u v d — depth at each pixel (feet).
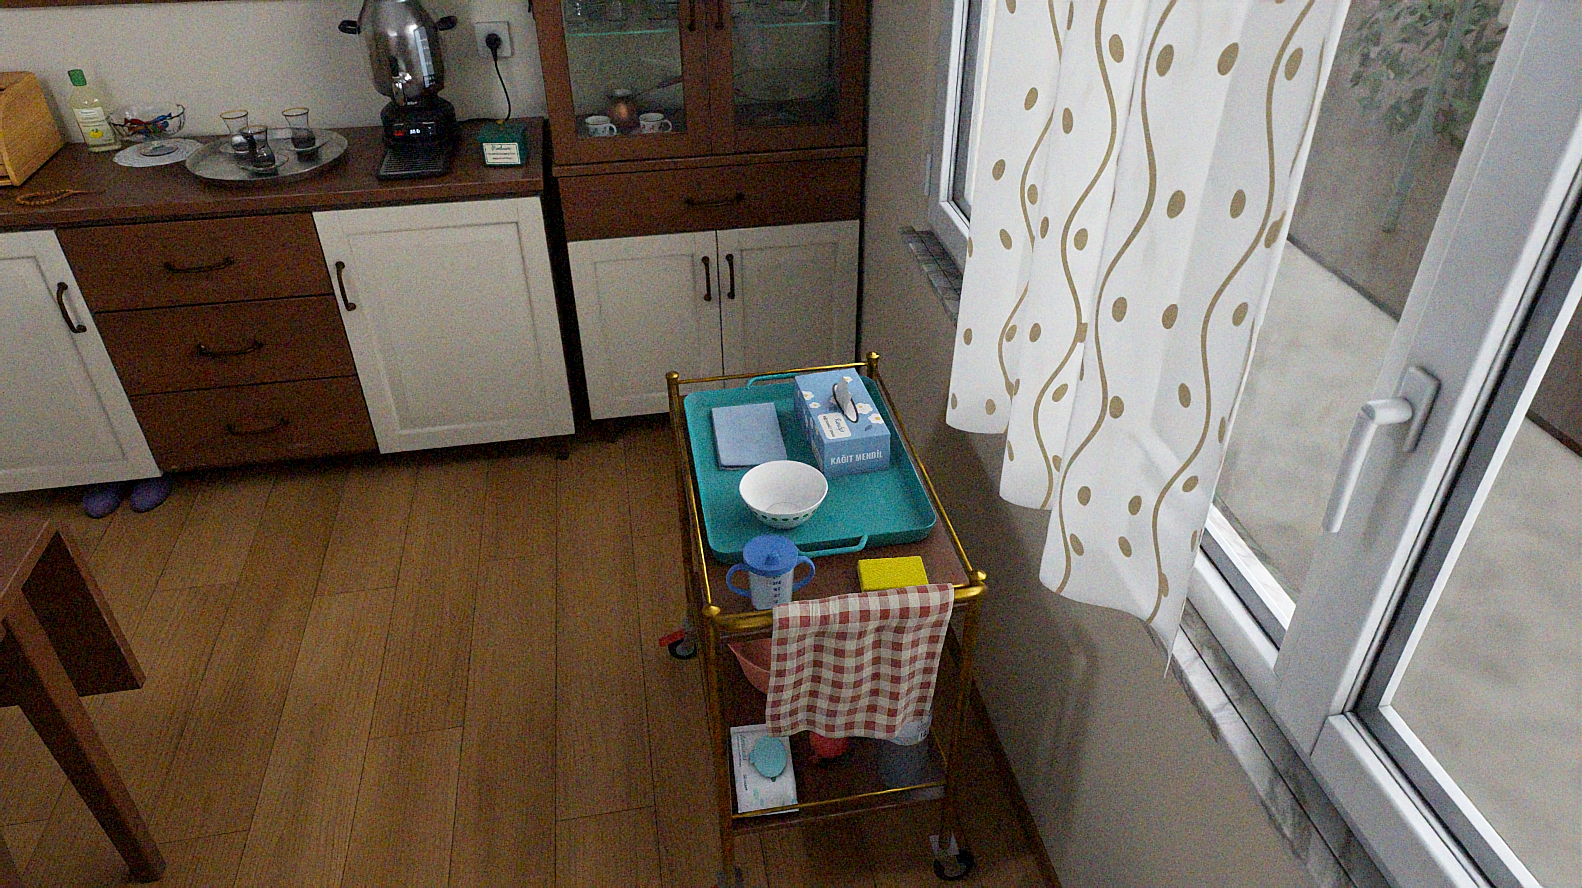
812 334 9.718
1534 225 2.570
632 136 8.403
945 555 5.392
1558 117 2.466
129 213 7.813
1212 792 4.320
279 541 9.036
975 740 7.290
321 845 6.651
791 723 4.957
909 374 8.317
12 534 5.249
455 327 8.827
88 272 8.036
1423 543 3.161
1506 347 2.775
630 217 8.764
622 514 9.314
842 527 5.555
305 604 8.409
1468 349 2.797
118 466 8.988
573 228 8.729
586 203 8.629
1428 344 2.933
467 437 9.441
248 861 6.565
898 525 5.567
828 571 5.296
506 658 7.927
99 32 8.513
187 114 8.965
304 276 8.349
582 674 7.794
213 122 9.036
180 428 8.892
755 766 5.988
